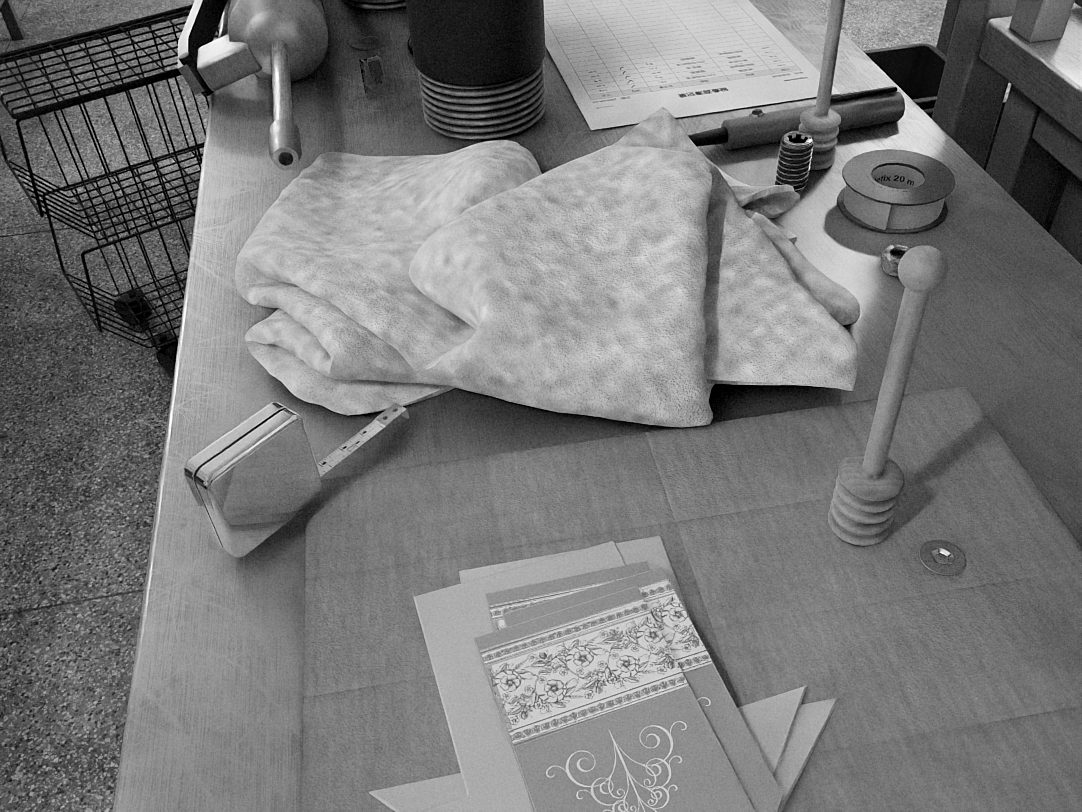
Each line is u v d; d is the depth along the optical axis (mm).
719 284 402
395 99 594
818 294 414
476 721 287
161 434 1560
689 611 314
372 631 313
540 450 369
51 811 1119
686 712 282
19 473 1510
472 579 325
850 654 301
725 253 410
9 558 1389
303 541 347
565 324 374
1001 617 308
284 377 395
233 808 278
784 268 401
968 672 295
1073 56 688
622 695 287
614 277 391
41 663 1261
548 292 379
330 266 411
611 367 368
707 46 629
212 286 461
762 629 308
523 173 456
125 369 1680
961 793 268
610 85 595
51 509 1453
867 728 283
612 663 295
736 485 352
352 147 553
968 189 496
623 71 608
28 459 1531
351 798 274
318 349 390
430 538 340
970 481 349
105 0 2913
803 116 504
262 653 314
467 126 547
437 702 294
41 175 2174
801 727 283
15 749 1176
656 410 366
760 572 324
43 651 1274
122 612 1314
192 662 313
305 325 390
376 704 295
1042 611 309
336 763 282
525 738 278
